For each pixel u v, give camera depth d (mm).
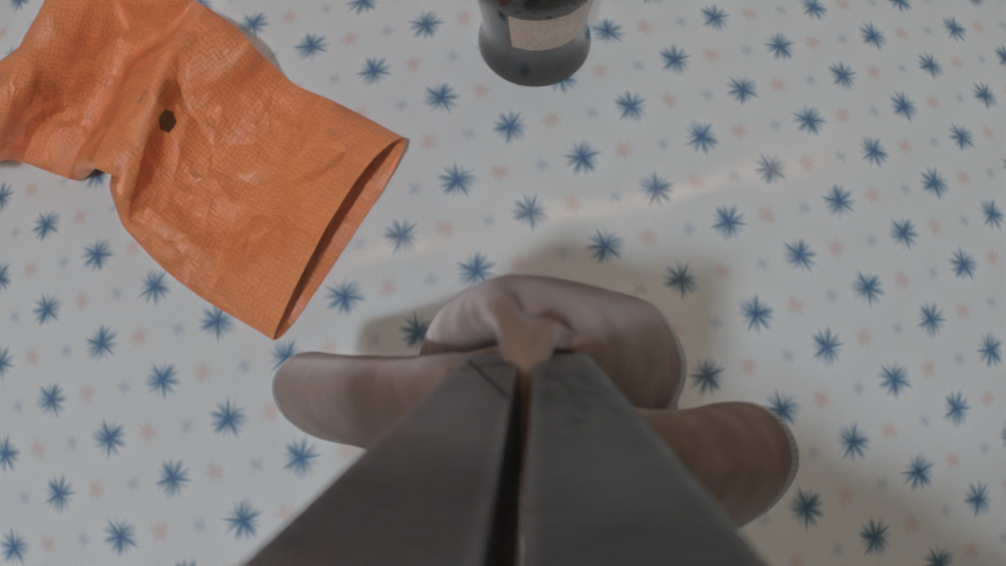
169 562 331
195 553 333
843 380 355
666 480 52
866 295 368
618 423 66
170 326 365
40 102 368
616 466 55
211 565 331
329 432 214
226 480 343
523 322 96
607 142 393
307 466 346
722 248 375
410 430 66
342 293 370
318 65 408
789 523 335
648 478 53
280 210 371
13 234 381
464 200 384
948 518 333
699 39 412
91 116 392
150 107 352
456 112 398
